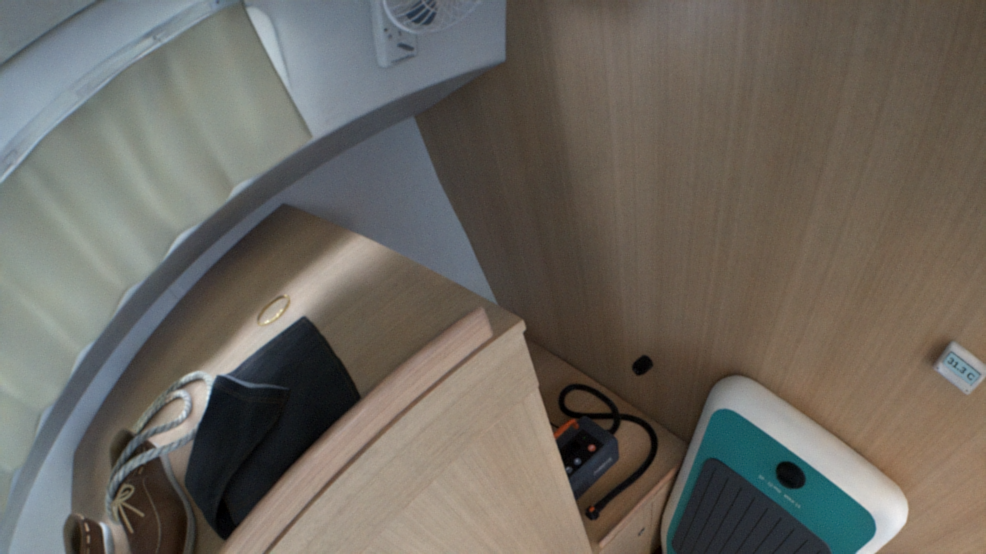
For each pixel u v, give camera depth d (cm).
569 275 99.8
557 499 76.3
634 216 70.1
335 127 39.6
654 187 61.3
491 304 41.3
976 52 12.9
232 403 39.0
